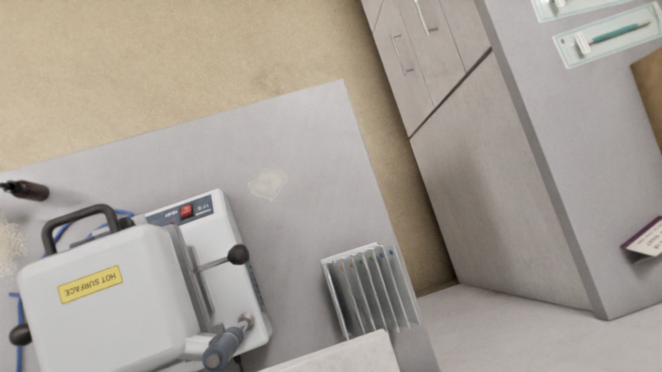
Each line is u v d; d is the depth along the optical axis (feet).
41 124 5.468
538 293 3.359
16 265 2.399
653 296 2.554
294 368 0.974
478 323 3.318
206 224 2.173
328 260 2.486
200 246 2.155
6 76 5.536
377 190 2.587
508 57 2.737
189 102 5.627
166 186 2.515
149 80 5.640
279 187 2.554
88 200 2.477
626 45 2.798
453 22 3.403
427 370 2.444
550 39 2.774
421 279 5.453
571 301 2.950
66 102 5.530
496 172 3.441
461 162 4.044
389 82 5.836
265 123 2.609
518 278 3.613
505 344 2.694
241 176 2.551
